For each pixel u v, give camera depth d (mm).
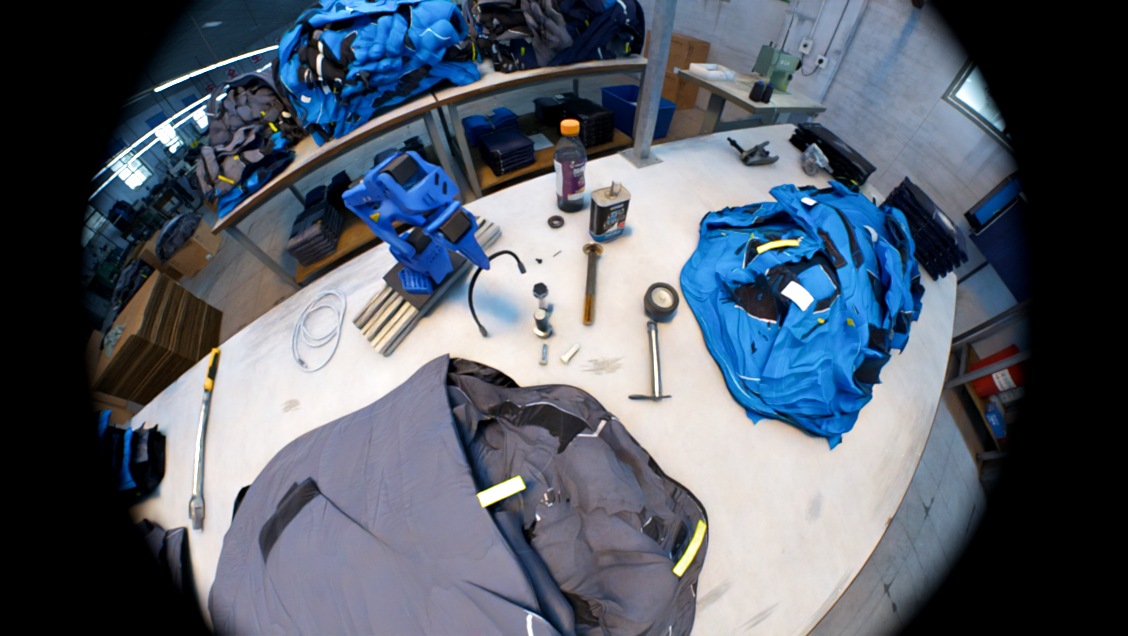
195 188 1681
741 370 385
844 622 370
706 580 244
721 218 529
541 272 522
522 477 269
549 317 473
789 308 323
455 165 1960
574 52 1121
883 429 304
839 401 308
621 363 427
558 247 553
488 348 448
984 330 641
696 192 640
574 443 312
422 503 206
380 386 415
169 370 782
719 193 641
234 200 735
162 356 718
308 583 130
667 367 419
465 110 2604
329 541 170
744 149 782
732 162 728
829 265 350
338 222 1438
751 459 330
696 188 649
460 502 210
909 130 826
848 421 297
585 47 1108
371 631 113
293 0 4479
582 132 1595
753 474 318
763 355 362
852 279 310
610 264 526
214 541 204
